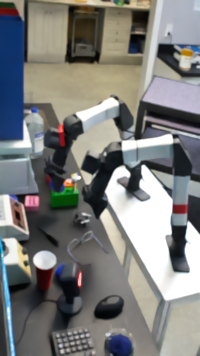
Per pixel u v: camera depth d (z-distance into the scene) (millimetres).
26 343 1177
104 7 6226
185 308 2566
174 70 3793
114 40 6604
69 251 1525
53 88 5569
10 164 1689
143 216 1721
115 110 1572
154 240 1597
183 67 3696
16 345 1168
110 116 1576
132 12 6487
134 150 1318
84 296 1351
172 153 1305
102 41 6569
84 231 1633
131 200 1812
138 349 1205
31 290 1345
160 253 1536
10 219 1499
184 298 1386
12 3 1114
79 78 6051
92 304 1326
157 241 1594
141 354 1192
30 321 1243
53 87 5602
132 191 1855
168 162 2712
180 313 2527
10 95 1009
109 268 1475
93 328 1249
